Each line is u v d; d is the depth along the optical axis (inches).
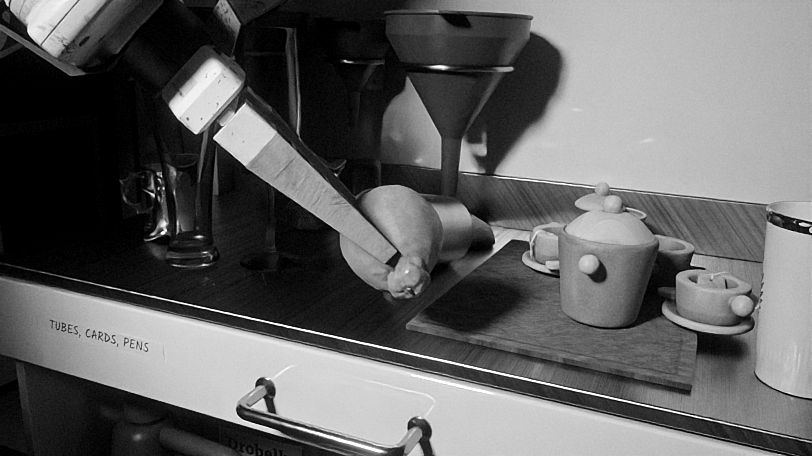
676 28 27.44
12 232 128.68
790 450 15.47
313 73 34.46
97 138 131.74
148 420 29.58
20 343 25.69
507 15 25.19
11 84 113.43
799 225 16.12
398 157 33.63
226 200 35.65
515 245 28.78
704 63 27.32
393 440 19.82
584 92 29.42
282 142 14.75
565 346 19.24
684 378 17.59
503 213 32.06
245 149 14.56
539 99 30.25
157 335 22.70
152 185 27.54
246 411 19.63
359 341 19.55
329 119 34.69
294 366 20.67
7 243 122.01
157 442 29.59
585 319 20.43
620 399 16.82
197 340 22.02
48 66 119.25
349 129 34.36
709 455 16.23
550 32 29.42
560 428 17.62
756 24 26.31
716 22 26.83
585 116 29.63
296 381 20.77
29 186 207.64
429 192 33.33
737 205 27.97
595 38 28.75
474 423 18.61
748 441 15.80
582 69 29.24
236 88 14.31
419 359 18.85
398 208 17.56
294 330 20.35
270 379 21.15
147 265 25.28
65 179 202.69
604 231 19.73
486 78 26.61
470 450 18.86
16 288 25.05
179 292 22.75
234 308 21.57
